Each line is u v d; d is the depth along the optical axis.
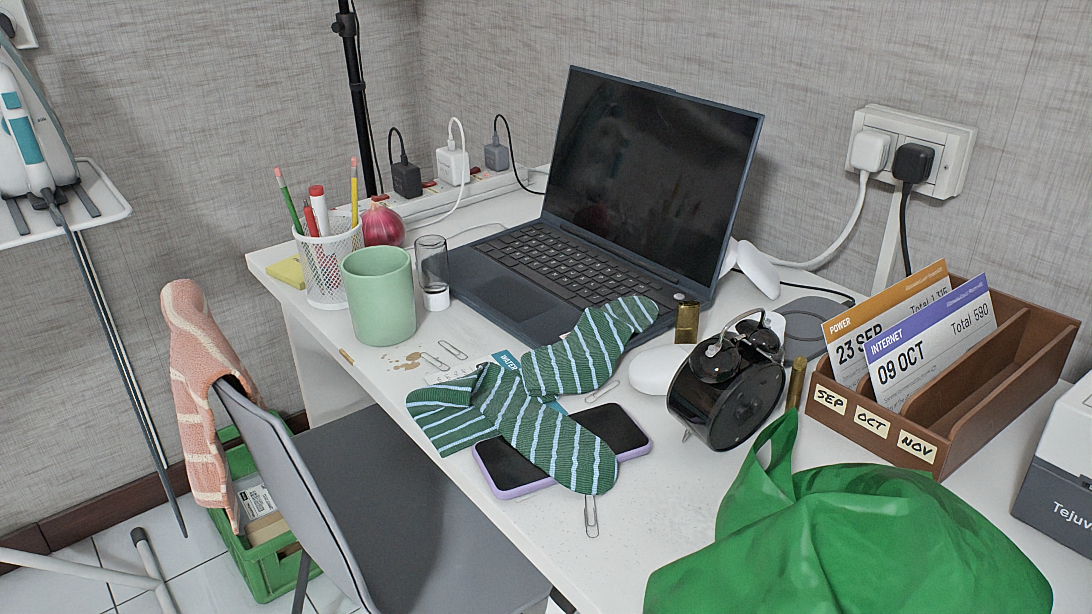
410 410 0.748
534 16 1.313
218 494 0.837
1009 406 0.693
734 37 1.000
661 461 0.689
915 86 0.833
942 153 0.799
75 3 1.252
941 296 0.804
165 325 1.556
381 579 0.943
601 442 0.690
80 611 1.461
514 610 0.881
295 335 1.141
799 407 0.750
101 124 1.343
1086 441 0.550
